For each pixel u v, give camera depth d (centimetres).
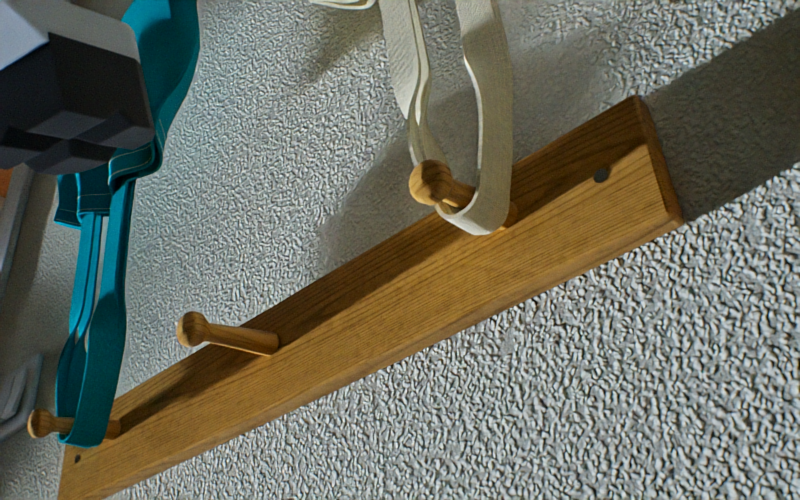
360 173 63.5
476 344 48.5
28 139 9.7
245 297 68.1
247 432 60.8
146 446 66.6
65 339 90.9
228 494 59.6
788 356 35.5
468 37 50.4
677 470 37.1
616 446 39.7
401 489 48.2
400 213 58.2
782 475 33.8
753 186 39.8
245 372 60.8
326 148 68.2
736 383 36.7
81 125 9.5
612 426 40.3
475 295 47.6
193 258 77.1
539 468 42.2
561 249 44.4
